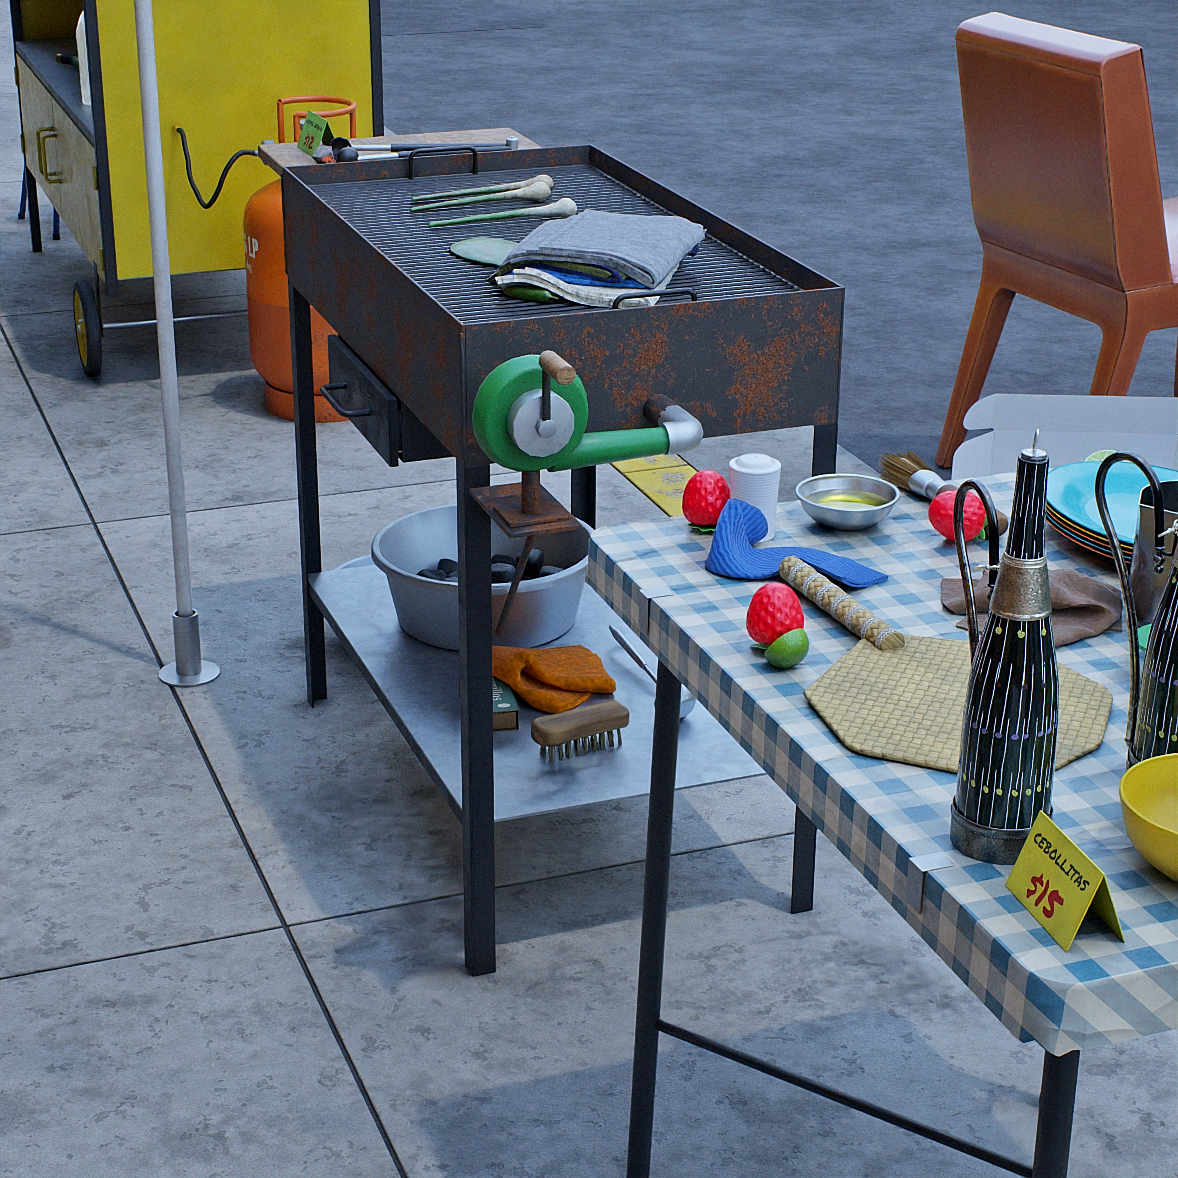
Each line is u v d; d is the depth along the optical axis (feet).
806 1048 8.985
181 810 10.762
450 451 8.702
